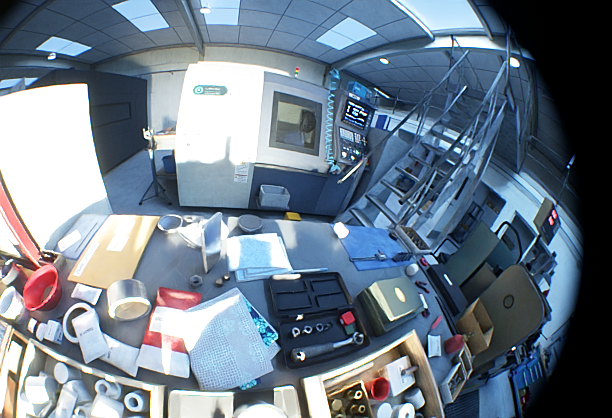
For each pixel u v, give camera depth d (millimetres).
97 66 3265
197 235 516
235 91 1360
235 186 1858
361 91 1338
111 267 374
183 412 180
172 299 326
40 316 192
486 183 1305
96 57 2709
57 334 181
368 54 2780
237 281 427
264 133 1589
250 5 1813
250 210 2274
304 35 3089
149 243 478
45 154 263
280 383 251
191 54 4532
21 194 195
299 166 1785
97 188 621
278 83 1398
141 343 264
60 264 314
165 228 505
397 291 352
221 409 199
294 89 1436
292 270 468
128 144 3384
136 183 2516
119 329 270
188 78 1225
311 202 2103
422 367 194
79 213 510
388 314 307
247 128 1524
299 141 2269
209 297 383
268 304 391
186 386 223
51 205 341
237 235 567
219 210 2174
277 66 5333
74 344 199
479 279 424
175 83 5387
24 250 226
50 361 133
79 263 350
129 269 385
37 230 280
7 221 149
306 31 2812
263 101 1459
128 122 3085
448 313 357
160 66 4619
